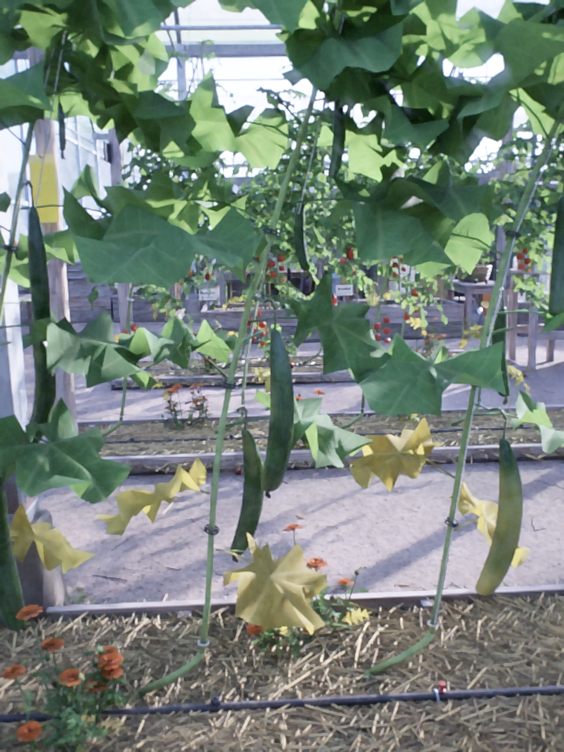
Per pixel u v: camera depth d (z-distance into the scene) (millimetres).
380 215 1130
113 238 1115
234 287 9136
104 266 996
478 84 1061
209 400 3961
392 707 1279
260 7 988
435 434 2991
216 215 1242
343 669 1392
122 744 1201
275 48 7072
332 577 1897
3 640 1517
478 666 1387
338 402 3852
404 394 1079
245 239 1102
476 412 3340
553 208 2807
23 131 8574
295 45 1032
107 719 1257
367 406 3746
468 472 2692
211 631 1549
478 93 1069
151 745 1189
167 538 2164
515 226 1234
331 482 2617
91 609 1631
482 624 1538
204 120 1217
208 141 1328
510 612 1578
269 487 1206
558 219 1189
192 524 2266
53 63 1220
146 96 1076
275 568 1229
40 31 1056
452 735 1202
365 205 1115
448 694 1295
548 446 1183
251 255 1034
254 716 1258
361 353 1207
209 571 1286
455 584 1838
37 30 1055
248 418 3317
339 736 1209
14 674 1112
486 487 2531
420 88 1138
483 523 1360
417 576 1891
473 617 1564
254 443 1302
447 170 1238
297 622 1147
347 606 1660
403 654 1366
